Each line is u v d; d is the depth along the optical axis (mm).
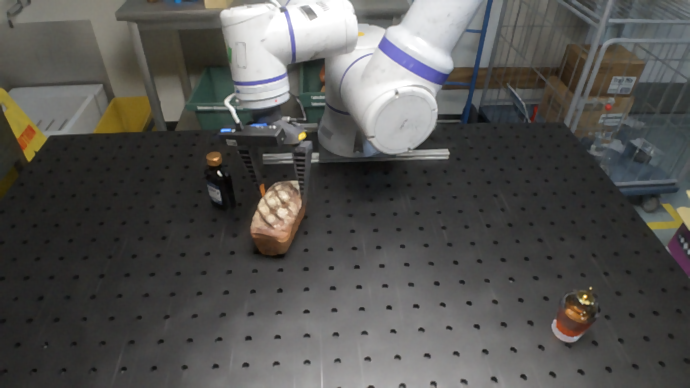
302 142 864
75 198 1056
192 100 1996
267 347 768
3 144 1423
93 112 2251
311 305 837
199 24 1654
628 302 847
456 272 902
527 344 778
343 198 1071
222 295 850
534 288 873
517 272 904
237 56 766
